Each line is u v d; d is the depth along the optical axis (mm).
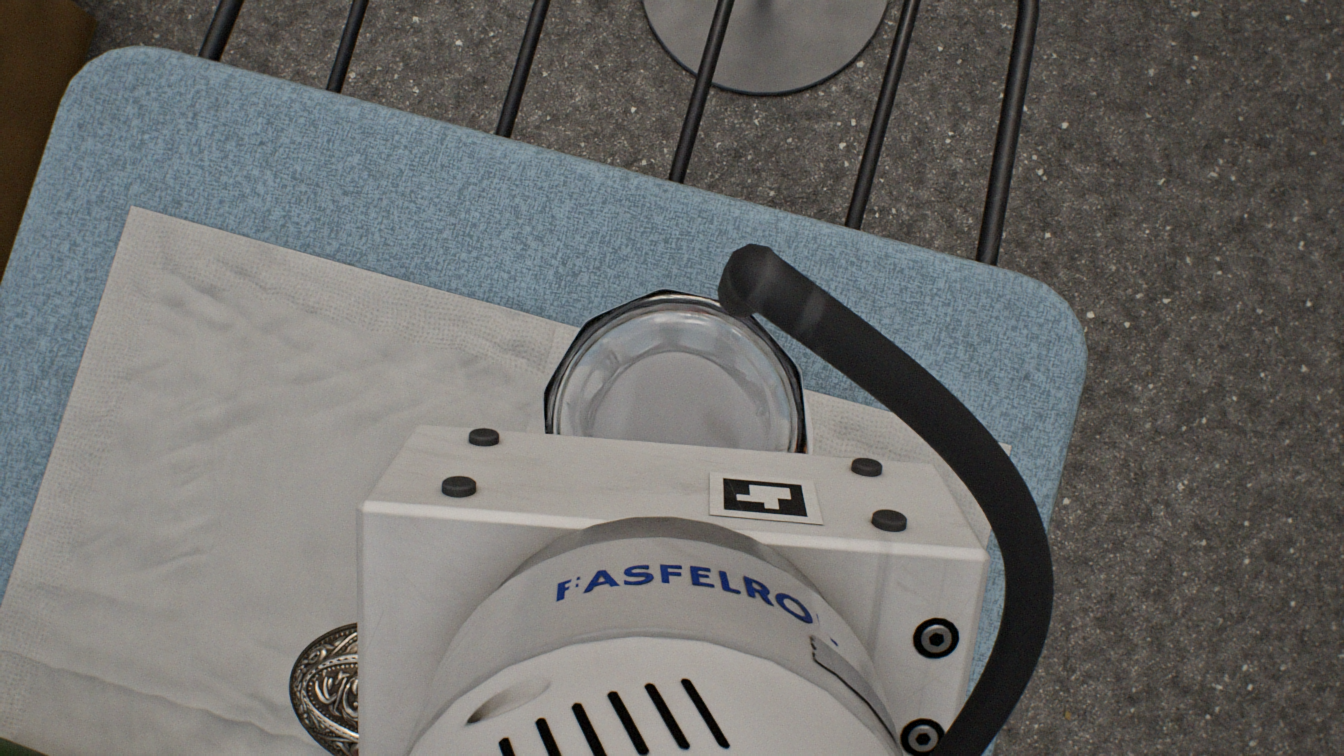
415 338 378
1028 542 136
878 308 373
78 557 376
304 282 381
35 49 1229
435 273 380
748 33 1283
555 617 148
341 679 327
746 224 377
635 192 380
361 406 376
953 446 125
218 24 411
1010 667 152
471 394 375
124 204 387
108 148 389
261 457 376
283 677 369
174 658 371
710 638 140
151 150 389
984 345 370
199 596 373
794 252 376
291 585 372
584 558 163
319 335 379
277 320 380
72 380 382
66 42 1277
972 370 370
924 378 121
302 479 375
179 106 390
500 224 381
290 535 373
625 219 379
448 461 204
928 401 121
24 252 387
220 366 380
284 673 369
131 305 383
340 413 376
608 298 377
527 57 406
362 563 187
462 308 378
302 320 380
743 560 163
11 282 387
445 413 375
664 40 1286
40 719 371
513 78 406
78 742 370
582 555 164
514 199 382
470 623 167
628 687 128
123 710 370
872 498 201
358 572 189
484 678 143
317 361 378
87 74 393
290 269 382
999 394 369
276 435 377
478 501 188
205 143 388
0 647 374
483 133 390
